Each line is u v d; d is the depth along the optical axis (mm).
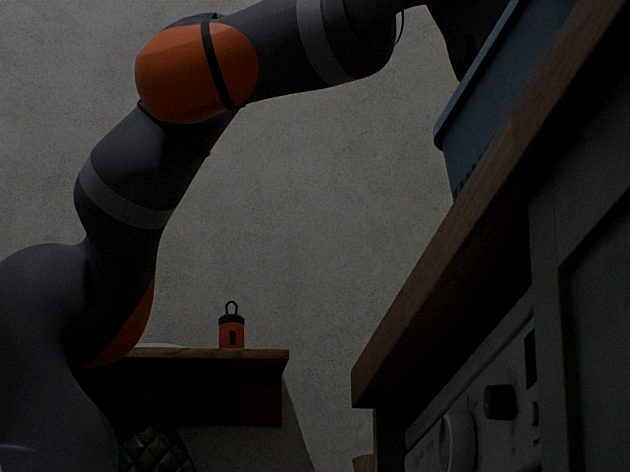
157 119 2232
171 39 2186
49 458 2314
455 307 1341
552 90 958
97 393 2958
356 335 3060
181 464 2914
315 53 2137
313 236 3105
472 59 2026
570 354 1003
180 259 3063
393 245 3118
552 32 1329
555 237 1024
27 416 2336
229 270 3068
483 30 2026
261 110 3165
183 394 2975
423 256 1328
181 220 3084
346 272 3092
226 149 3134
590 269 977
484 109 1519
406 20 3253
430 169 3170
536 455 1152
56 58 3147
